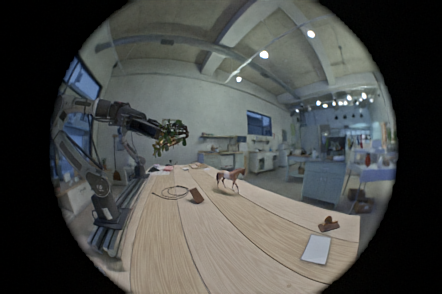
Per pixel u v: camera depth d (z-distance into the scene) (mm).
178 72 2354
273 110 4596
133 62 1584
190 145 2721
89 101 94
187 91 2626
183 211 362
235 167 2832
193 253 163
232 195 535
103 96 1297
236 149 3162
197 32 1376
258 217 324
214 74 2923
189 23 1049
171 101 2424
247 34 1454
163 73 2168
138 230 187
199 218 326
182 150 2615
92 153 1147
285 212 321
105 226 95
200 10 719
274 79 2543
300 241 156
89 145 1059
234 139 3419
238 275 100
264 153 3531
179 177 846
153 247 147
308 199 1352
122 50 992
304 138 6094
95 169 146
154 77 2104
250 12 640
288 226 238
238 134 3500
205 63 2300
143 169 640
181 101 2561
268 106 4396
